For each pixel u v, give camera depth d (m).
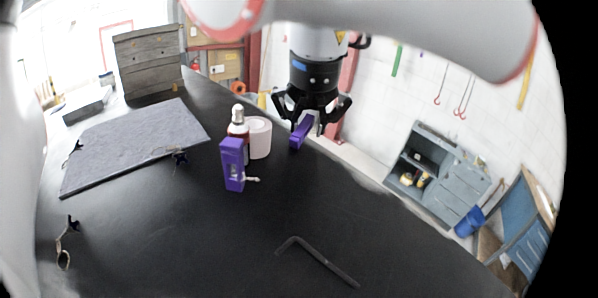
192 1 0.083
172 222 0.177
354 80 1.658
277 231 0.181
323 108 0.265
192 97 0.506
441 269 0.110
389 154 1.580
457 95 0.851
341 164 0.280
